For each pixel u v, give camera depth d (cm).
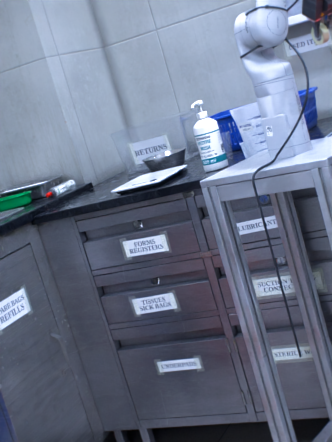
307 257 198.2
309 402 214.4
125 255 225.2
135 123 296.9
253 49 167.0
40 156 269.5
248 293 176.6
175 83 285.5
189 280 222.4
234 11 269.0
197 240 214.4
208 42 276.0
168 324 225.9
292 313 208.8
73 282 235.7
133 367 235.5
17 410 212.8
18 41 260.0
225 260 176.1
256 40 165.6
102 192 241.9
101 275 230.7
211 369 224.3
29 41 258.2
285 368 214.4
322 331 200.1
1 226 217.9
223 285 214.9
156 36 283.3
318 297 200.3
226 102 279.6
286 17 166.2
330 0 202.0
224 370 222.6
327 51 260.1
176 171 225.4
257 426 244.8
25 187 257.6
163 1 278.5
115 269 228.1
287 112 168.1
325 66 261.7
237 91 276.8
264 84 167.7
